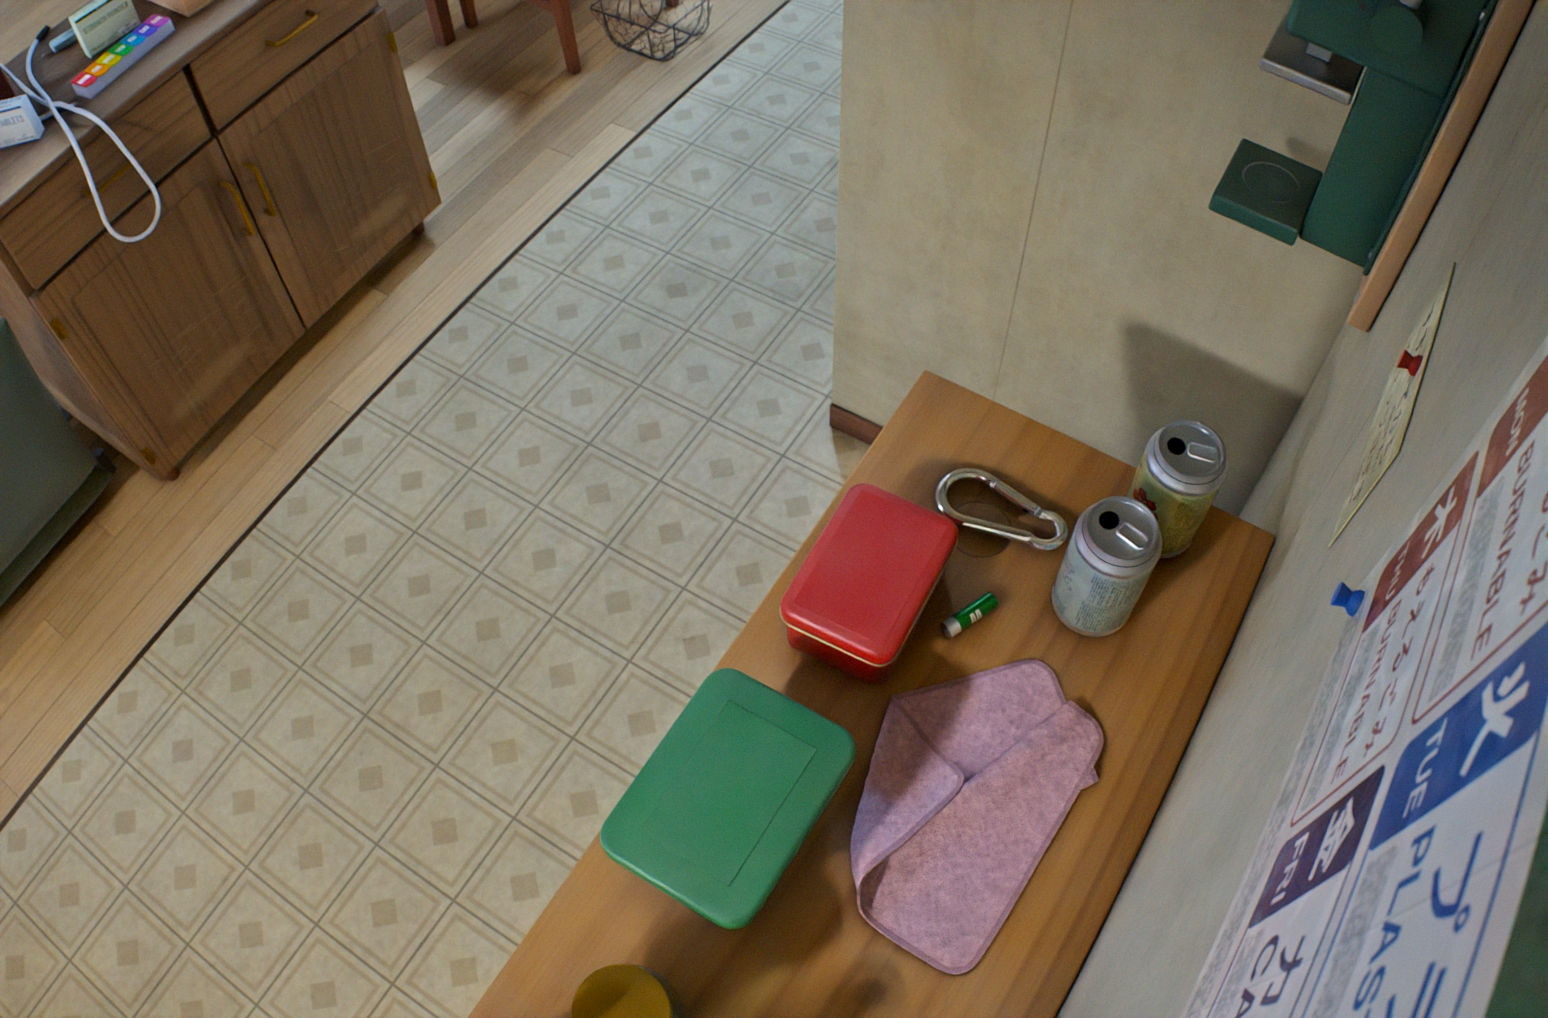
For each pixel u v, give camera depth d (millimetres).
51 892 1551
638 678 1779
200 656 1785
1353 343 1043
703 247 2282
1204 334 1422
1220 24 1087
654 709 1751
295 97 1778
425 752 1706
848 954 775
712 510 1946
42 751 1680
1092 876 804
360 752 1703
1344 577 545
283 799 1656
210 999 1482
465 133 2491
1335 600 470
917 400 1037
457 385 2092
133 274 1638
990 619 918
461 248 2287
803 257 2267
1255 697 648
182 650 1790
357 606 1841
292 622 1823
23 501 1669
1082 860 811
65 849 1591
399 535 1916
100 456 1879
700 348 2138
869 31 1343
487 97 2563
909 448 1008
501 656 1796
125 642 1795
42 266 1475
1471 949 192
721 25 2709
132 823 1622
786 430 2036
